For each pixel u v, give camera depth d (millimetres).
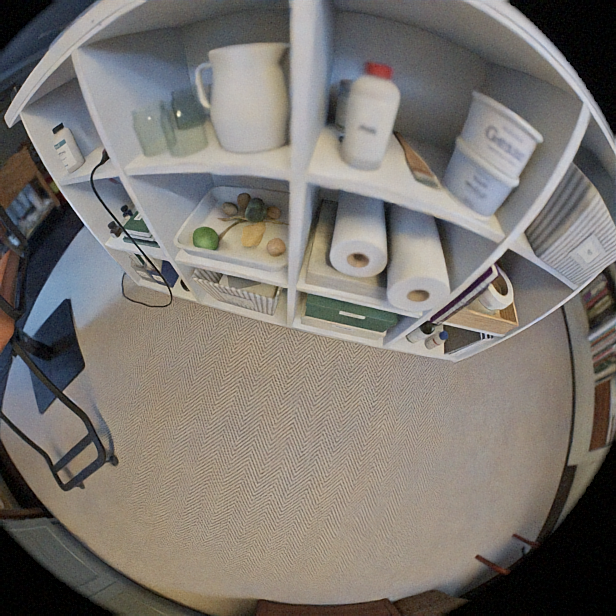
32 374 600
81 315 801
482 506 308
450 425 555
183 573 250
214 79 201
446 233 414
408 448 539
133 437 559
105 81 172
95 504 359
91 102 177
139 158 327
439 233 449
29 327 746
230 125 245
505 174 155
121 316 803
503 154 140
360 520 415
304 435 594
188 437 582
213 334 771
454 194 240
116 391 641
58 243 1098
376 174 265
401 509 414
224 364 716
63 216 1279
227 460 549
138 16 84
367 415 616
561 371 515
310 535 397
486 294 384
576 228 100
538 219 181
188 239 586
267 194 637
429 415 589
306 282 517
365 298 503
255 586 247
